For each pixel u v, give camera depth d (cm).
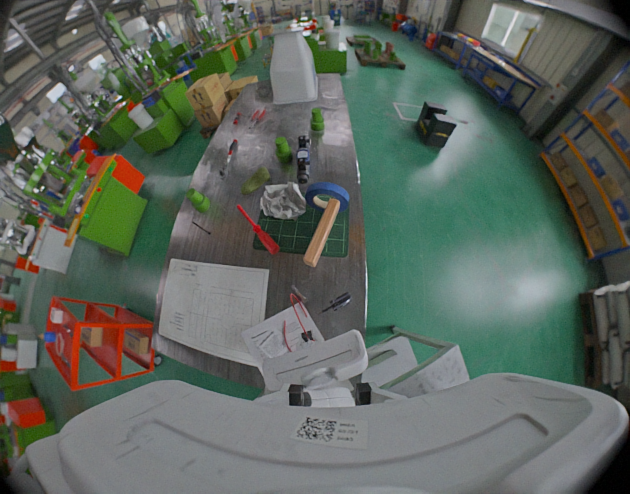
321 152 68.4
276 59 67.6
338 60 231.4
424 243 127.5
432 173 151.8
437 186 145.5
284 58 67.0
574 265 76.2
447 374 39.7
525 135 162.3
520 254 103.8
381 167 161.1
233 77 328.1
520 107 165.2
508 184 133.7
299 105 85.7
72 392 90.1
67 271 179.1
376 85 232.8
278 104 89.1
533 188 125.0
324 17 338.5
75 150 371.1
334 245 52.9
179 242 61.2
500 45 149.5
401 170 157.2
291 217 55.8
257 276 52.4
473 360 83.4
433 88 225.2
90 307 91.8
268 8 967.5
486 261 110.7
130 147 287.2
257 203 62.5
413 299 113.0
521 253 103.8
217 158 76.4
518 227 113.6
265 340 44.8
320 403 17.5
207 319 48.8
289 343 43.8
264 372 27.0
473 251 116.6
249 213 61.4
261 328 46.3
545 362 56.7
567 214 99.1
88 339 70.6
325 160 66.4
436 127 142.1
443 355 42.9
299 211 58.5
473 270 110.8
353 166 63.7
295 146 71.6
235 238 58.4
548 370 51.8
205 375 107.9
